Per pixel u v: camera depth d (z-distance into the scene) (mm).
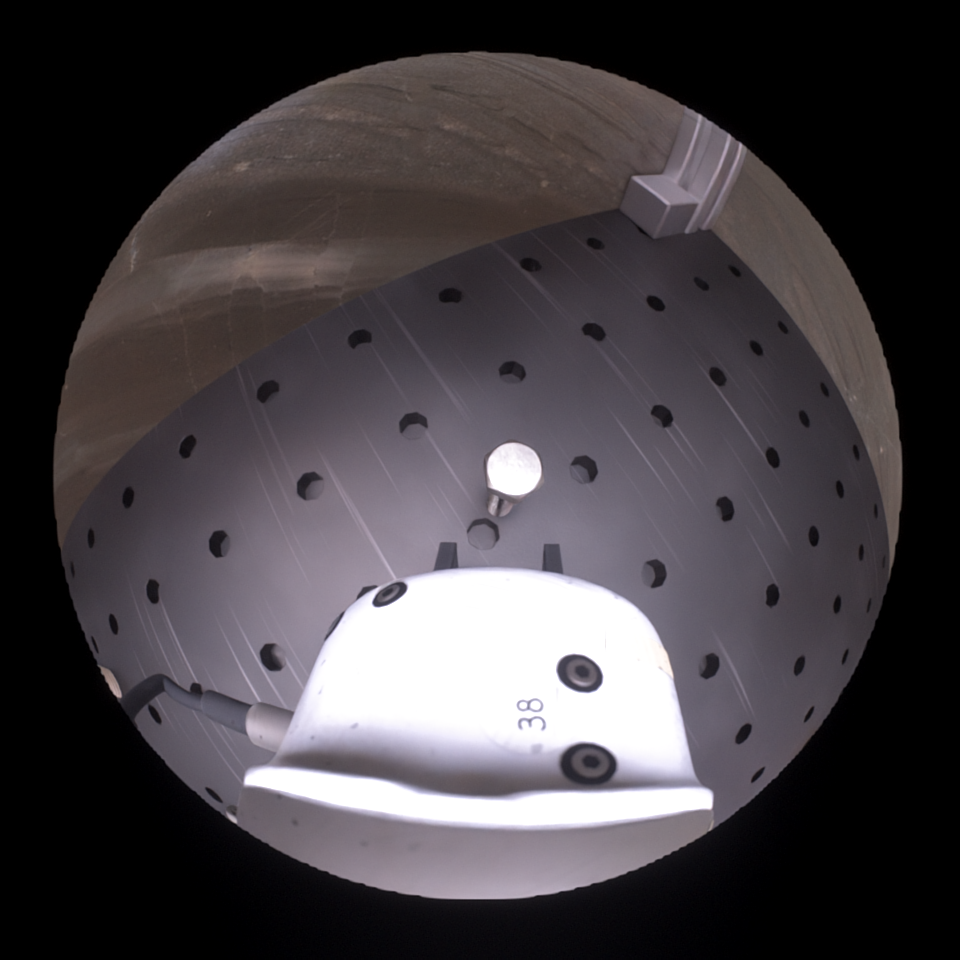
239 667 142
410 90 96
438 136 130
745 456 186
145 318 118
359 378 185
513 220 209
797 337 220
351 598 156
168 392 163
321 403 181
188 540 157
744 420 192
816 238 145
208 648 143
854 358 178
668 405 191
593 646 61
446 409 183
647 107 137
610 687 54
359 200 145
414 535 165
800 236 164
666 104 129
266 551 159
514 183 180
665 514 174
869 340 146
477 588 72
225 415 176
